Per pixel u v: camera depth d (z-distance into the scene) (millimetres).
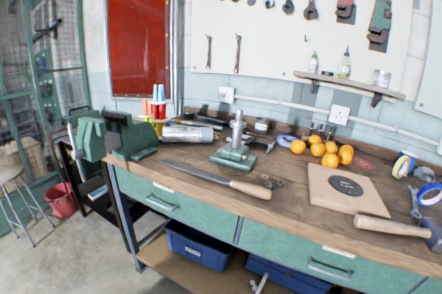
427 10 364
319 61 723
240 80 978
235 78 987
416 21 419
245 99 996
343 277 379
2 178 960
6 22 2064
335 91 754
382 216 351
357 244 323
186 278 943
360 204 392
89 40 1444
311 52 724
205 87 1102
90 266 1136
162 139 736
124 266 1172
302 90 836
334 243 353
